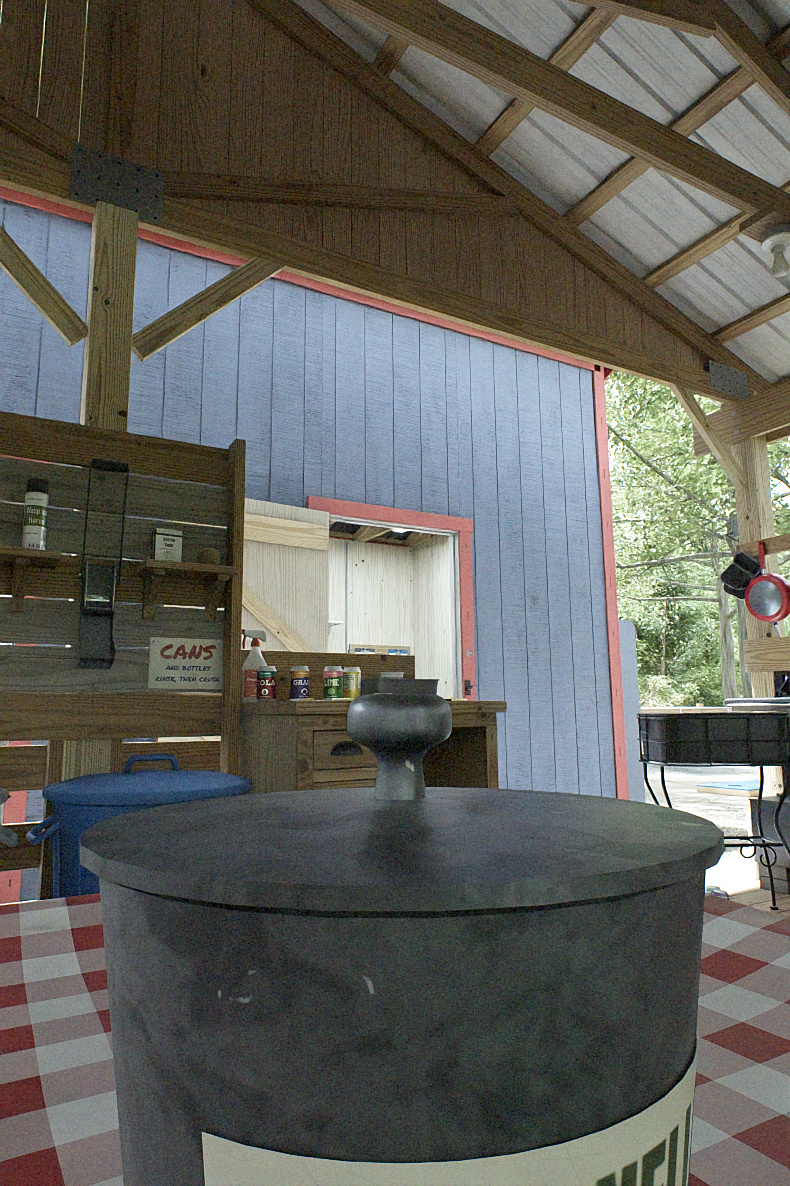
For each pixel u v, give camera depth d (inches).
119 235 103.28
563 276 151.99
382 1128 3.67
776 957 13.71
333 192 124.75
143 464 99.37
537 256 149.06
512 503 199.54
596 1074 3.92
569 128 136.01
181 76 115.57
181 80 115.47
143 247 158.74
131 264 103.53
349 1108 3.68
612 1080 3.98
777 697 143.61
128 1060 4.46
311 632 161.68
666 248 154.48
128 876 4.18
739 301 162.15
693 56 118.96
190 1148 4.00
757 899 134.77
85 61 108.23
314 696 106.69
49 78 105.24
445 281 136.14
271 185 118.96
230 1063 3.87
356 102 131.93
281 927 3.79
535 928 3.79
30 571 90.65
